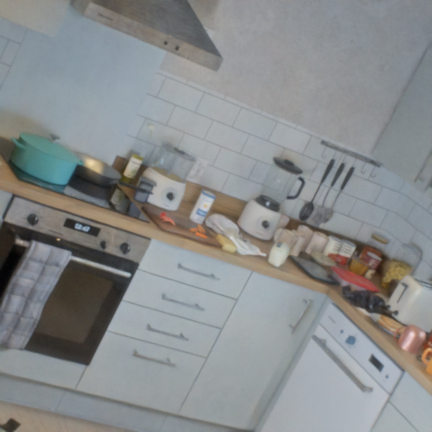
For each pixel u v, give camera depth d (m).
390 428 4.706
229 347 5.187
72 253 4.687
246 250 5.076
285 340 5.289
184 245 4.870
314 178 5.738
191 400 5.224
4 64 4.933
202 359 5.158
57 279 4.622
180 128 5.359
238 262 5.004
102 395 5.035
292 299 5.213
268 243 5.473
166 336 5.039
